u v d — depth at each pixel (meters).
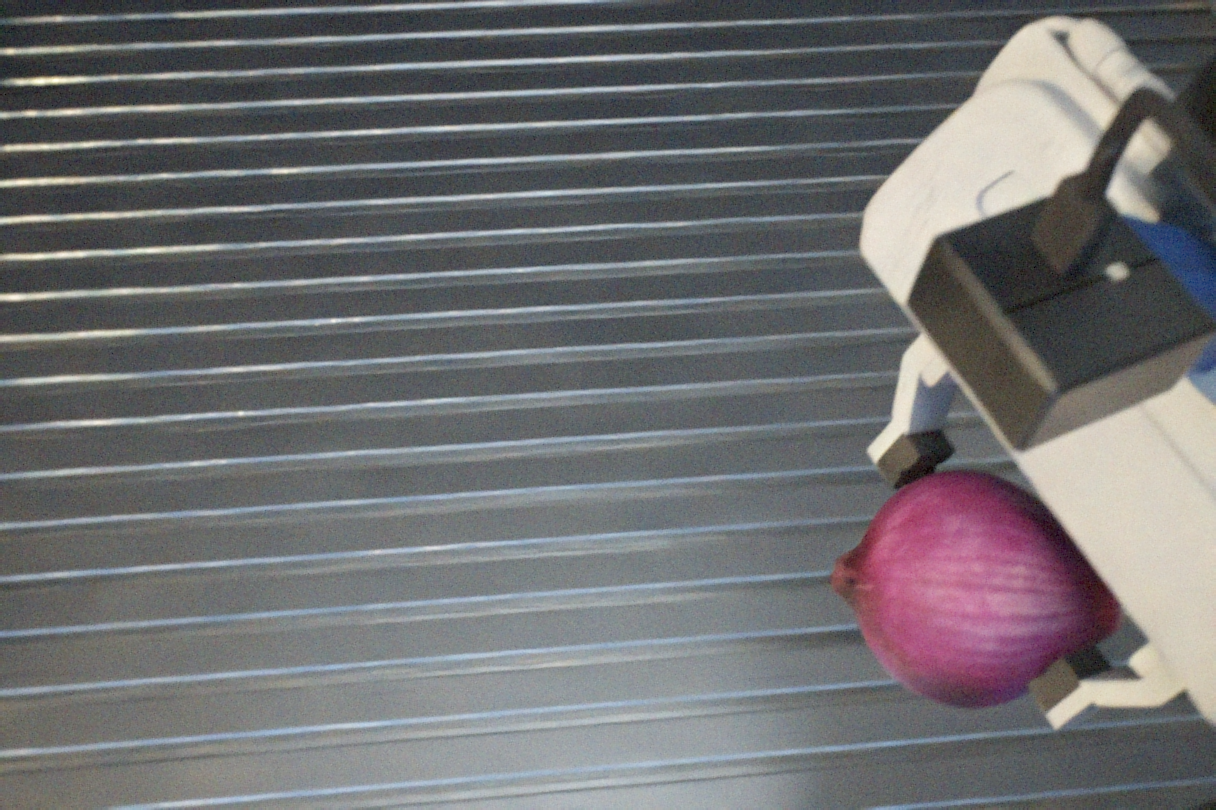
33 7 0.952
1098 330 0.260
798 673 0.680
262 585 0.698
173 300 0.818
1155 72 0.962
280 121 0.894
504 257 0.833
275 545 0.712
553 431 0.759
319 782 0.640
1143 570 0.345
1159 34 0.977
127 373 0.772
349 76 0.932
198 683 0.672
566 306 0.812
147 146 0.883
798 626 0.695
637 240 0.844
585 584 0.705
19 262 0.823
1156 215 0.339
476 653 0.680
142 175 0.862
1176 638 0.339
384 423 0.759
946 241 0.269
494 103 0.924
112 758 0.655
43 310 0.797
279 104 0.906
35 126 0.884
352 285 0.823
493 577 0.705
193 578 0.712
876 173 0.885
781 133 0.904
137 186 0.867
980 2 0.991
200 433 0.751
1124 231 0.275
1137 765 0.658
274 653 0.677
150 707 0.658
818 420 0.770
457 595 0.699
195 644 0.678
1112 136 0.240
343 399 0.767
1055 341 0.257
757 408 0.773
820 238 0.851
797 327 0.809
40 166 0.864
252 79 0.926
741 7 0.978
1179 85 0.945
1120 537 0.349
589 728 0.659
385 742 0.652
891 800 0.644
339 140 0.895
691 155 0.894
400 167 0.877
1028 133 0.362
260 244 0.833
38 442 0.744
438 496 0.733
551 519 0.727
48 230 0.833
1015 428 0.265
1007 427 0.268
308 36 0.944
